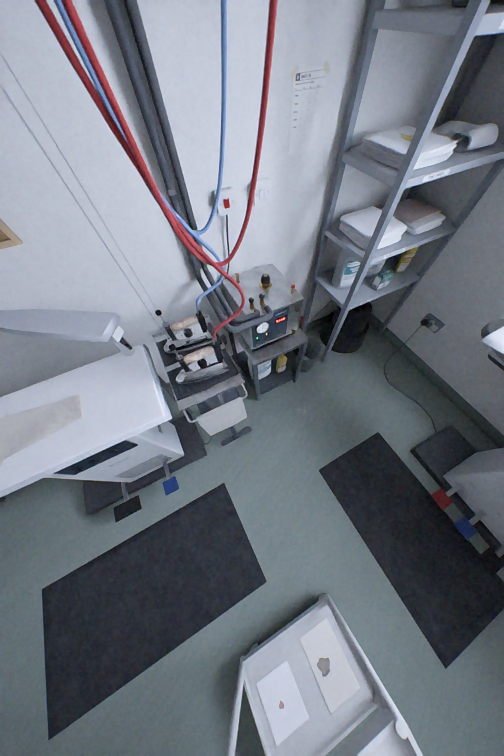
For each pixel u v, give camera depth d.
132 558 1.307
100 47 0.548
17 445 0.759
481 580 1.227
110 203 0.783
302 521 1.387
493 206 1.107
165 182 0.779
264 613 1.187
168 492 1.348
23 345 1.031
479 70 0.970
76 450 0.748
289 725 0.929
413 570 1.254
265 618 1.178
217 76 0.669
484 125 0.902
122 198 0.787
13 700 1.058
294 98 0.787
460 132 0.907
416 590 1.212
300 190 1.057
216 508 1.423
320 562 1.287
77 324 0.791
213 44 0.621
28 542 1.363
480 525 1.308
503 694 1.036
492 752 0.959
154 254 0.982
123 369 0.905
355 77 0.800
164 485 1.367
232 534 1.354
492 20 0.551
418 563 1.268
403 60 0.846
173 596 1.221
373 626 1.154
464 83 0.983
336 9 0.673
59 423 0.795
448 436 1.566
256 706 0.956
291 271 1.448
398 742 0.519
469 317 1.406
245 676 0.996
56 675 1.089
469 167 0.911
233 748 0.675
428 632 1.134
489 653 1.100
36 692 1.069
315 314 2.008
